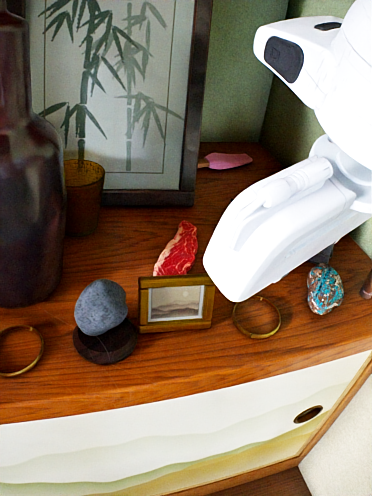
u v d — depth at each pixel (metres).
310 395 0.555
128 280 0.467
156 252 0.516
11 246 0.341
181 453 0.549
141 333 0.402
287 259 0.226
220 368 0.383
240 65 0.749
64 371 0.356
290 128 0.746
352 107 0.168
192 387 0.381
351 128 0.174
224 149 0.812
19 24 0.273
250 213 0.181
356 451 0.609
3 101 0.292
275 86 0.779
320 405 0.596
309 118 0.684
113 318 0.352
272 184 0.181
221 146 0.822
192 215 0.596
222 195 0.656
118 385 0.353
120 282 0.463
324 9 0.597
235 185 0.691
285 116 0.758
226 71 0.749
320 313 0.449
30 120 0.326
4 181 0.306
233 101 0.795
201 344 0.405
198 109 0.545
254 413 0.530
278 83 0.767
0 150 0.300
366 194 0.221
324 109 0.188
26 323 0.394
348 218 0.244
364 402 0.592
